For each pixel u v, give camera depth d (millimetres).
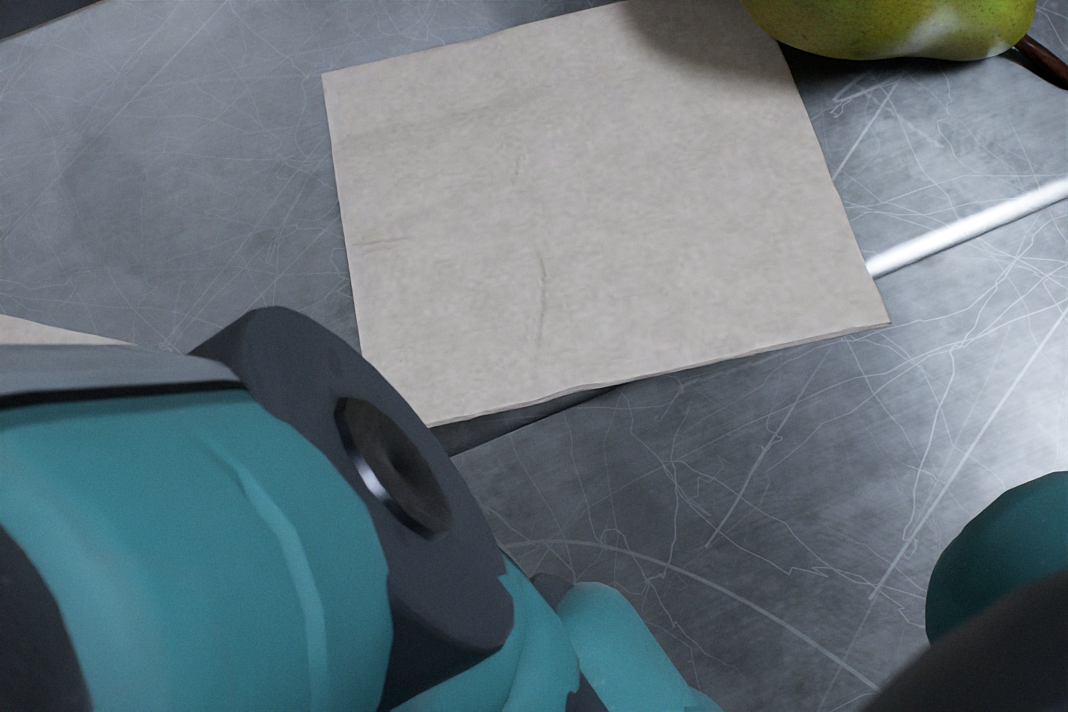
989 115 318
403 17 364
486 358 301
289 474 54
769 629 262
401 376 302
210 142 351
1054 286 291
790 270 301
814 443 281
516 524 282
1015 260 296
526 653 72
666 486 281
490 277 313
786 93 327
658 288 304
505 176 327
